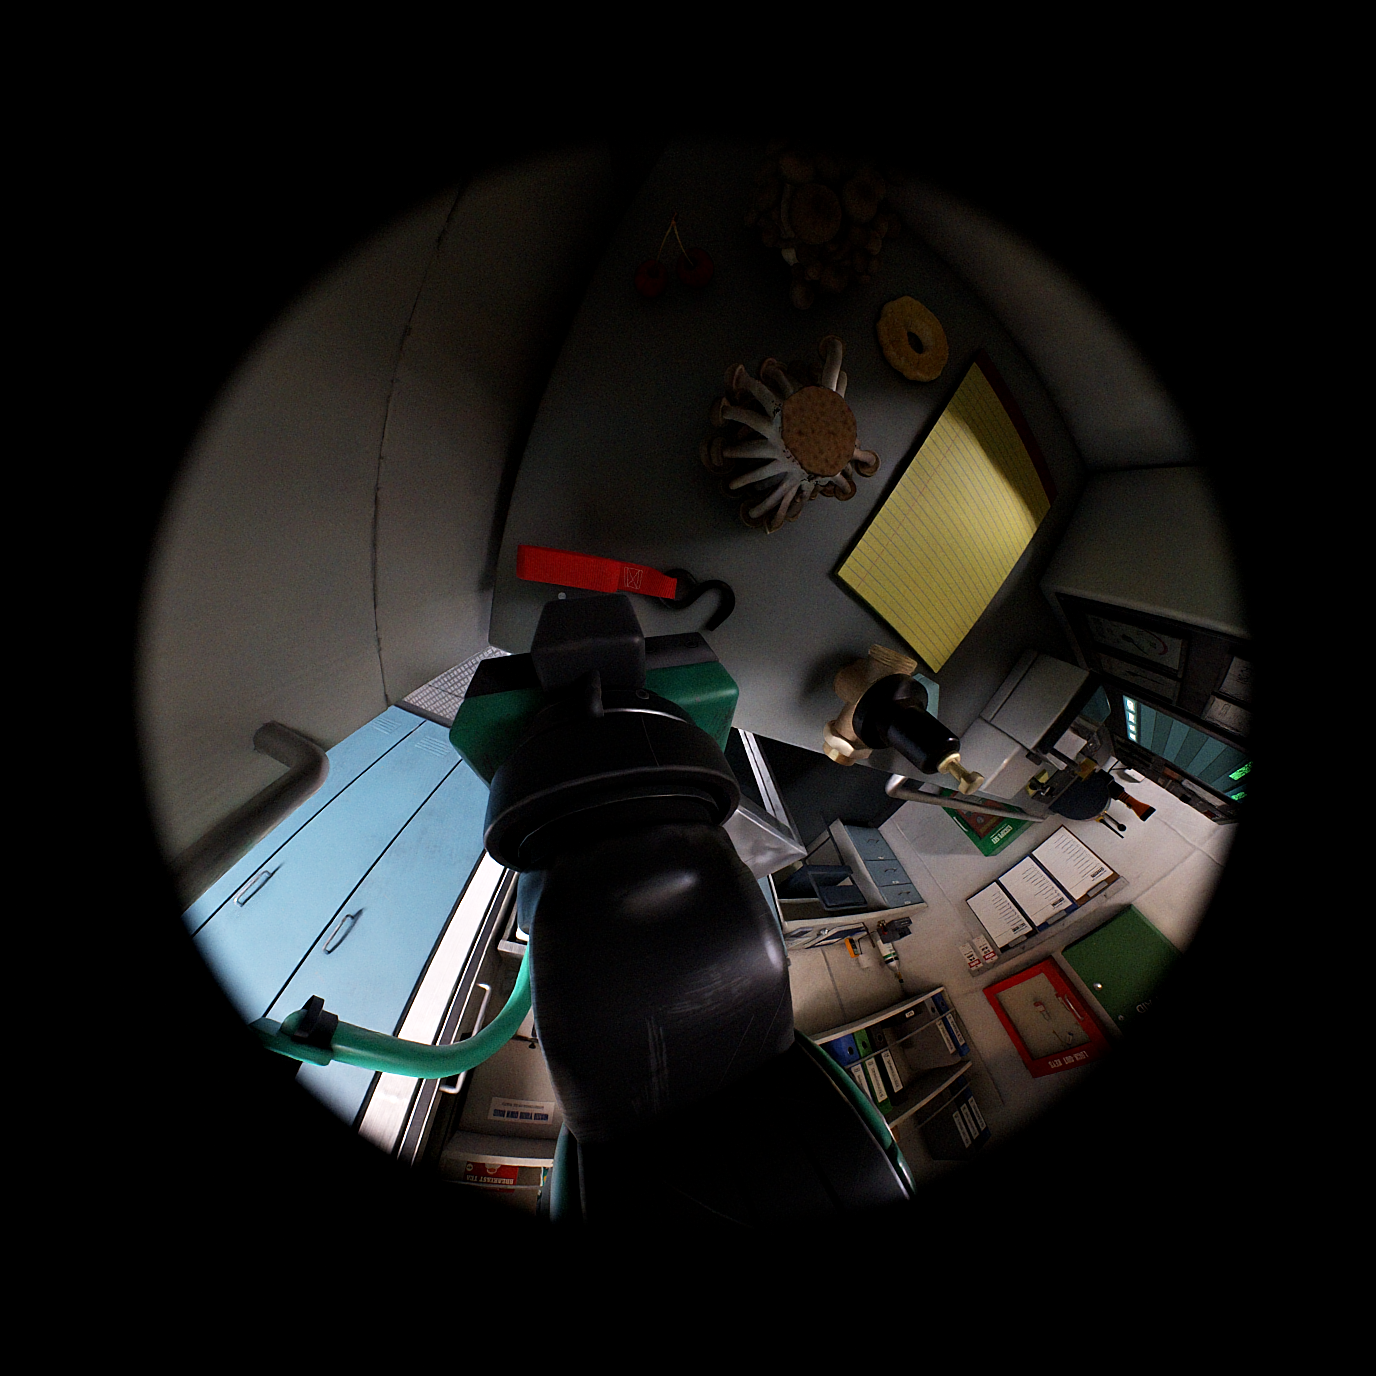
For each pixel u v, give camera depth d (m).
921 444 0.171
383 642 0.135
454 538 0.168
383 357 0.058
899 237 0.084
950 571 0.224
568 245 0.089
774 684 0.280
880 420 0.167
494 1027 0.147
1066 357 0.096
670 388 0.155
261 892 0.281
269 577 0.057
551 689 0.057
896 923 1.169
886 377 0.149
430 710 1.158
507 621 0.229
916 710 0.185
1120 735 0.370
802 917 1.399
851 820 1.836
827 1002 0.959
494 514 0.202
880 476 0.190
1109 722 0.360
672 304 0.123
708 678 0.074
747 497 0.189
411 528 0.126
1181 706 0.148
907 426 0.168
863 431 0.172
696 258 0.094
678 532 0.208
